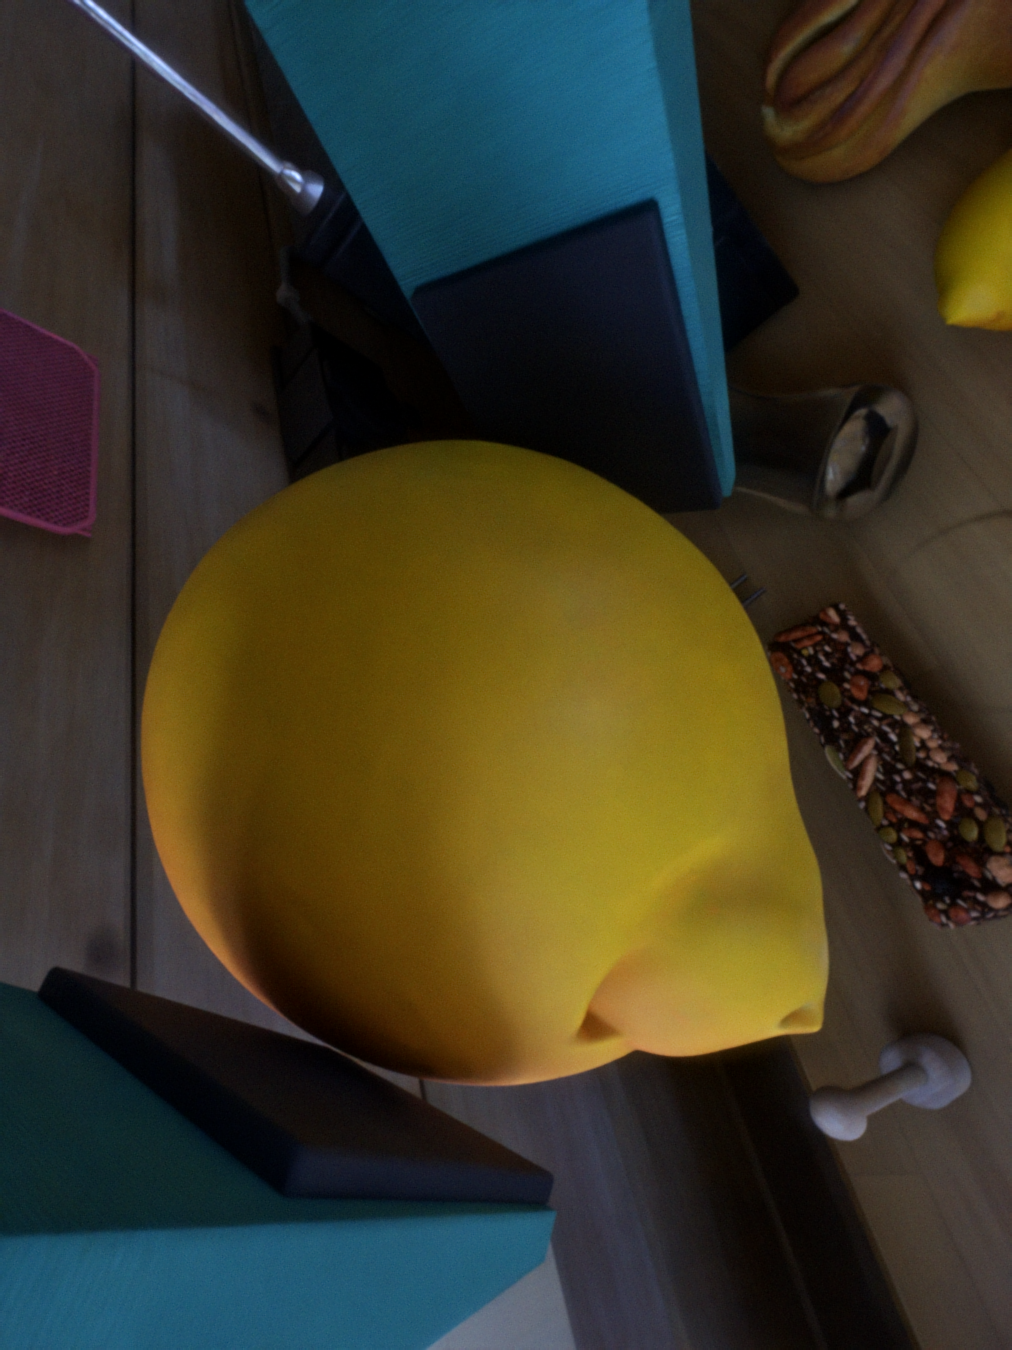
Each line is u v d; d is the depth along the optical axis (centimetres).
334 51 5.1
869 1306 37.2
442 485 5.2
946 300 25.0
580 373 6.4
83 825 22.3
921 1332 23.2
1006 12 26.2
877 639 28.3
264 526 5.7
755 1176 36.8
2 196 35.3
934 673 26.6
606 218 5.3
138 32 57.8
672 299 5.5
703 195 5.5
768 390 33.9
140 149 47.8
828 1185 40.4
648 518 5.5
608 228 5.3
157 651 6.3
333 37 5.0
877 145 30.7
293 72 5.4
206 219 48.9
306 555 5.2
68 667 24.7
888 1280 24.3
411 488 5.2
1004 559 25.7
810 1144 41.3
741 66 38.9
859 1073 25.9
